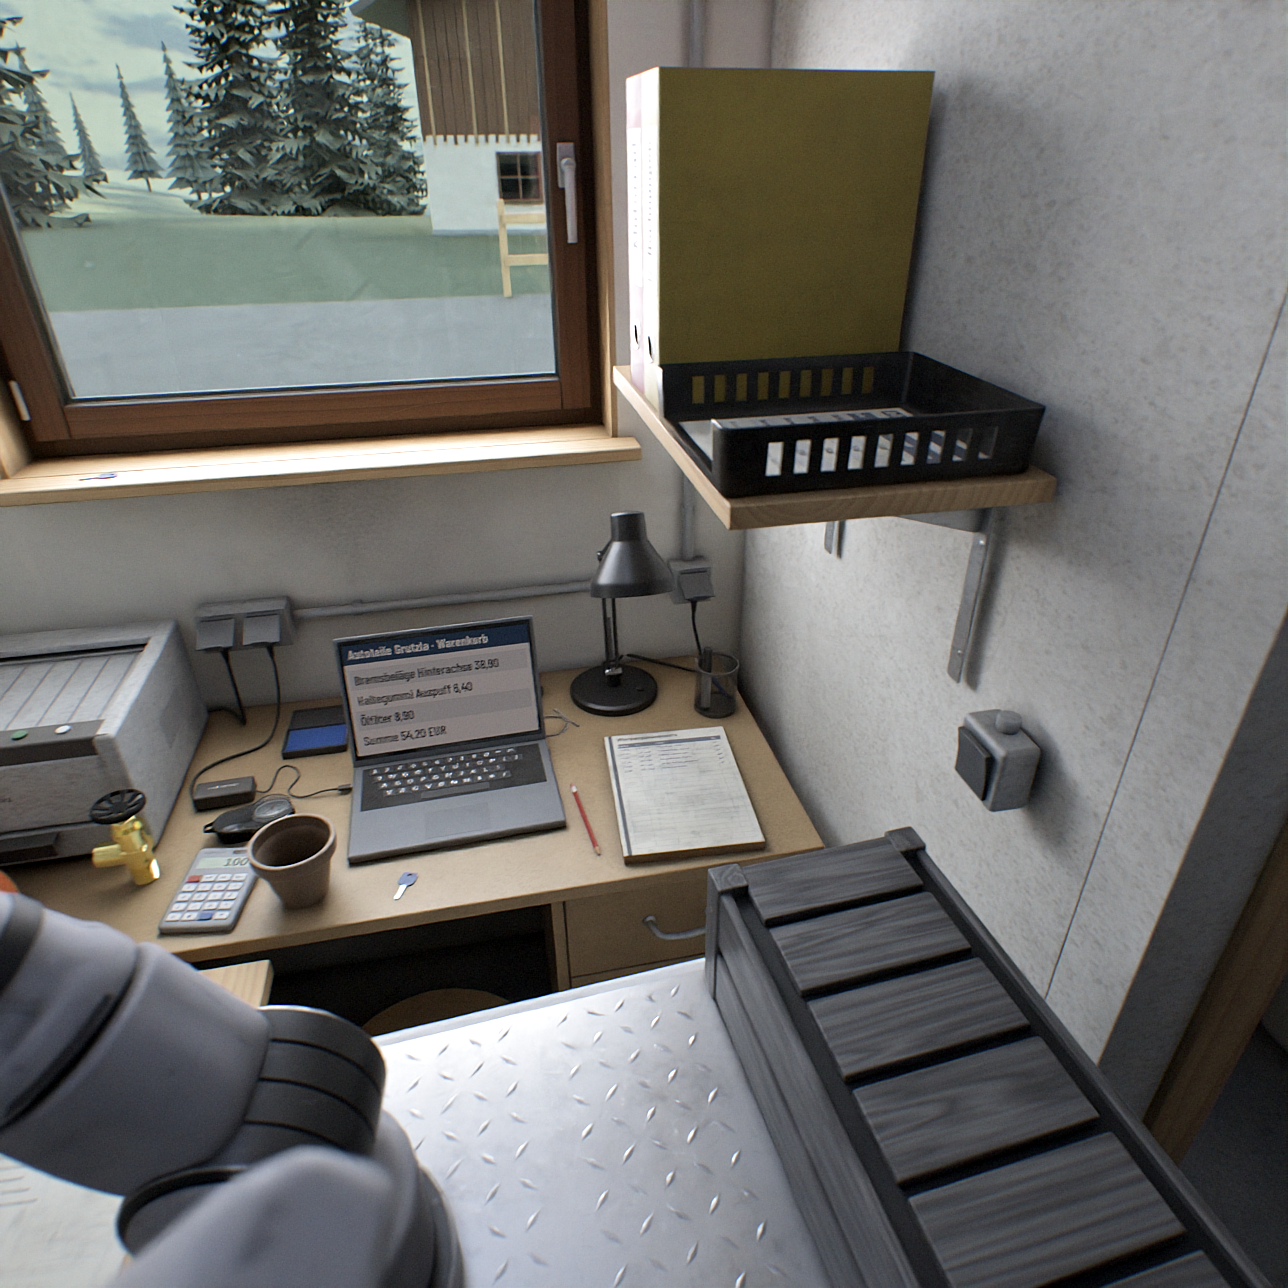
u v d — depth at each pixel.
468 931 2.057
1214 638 0.618
